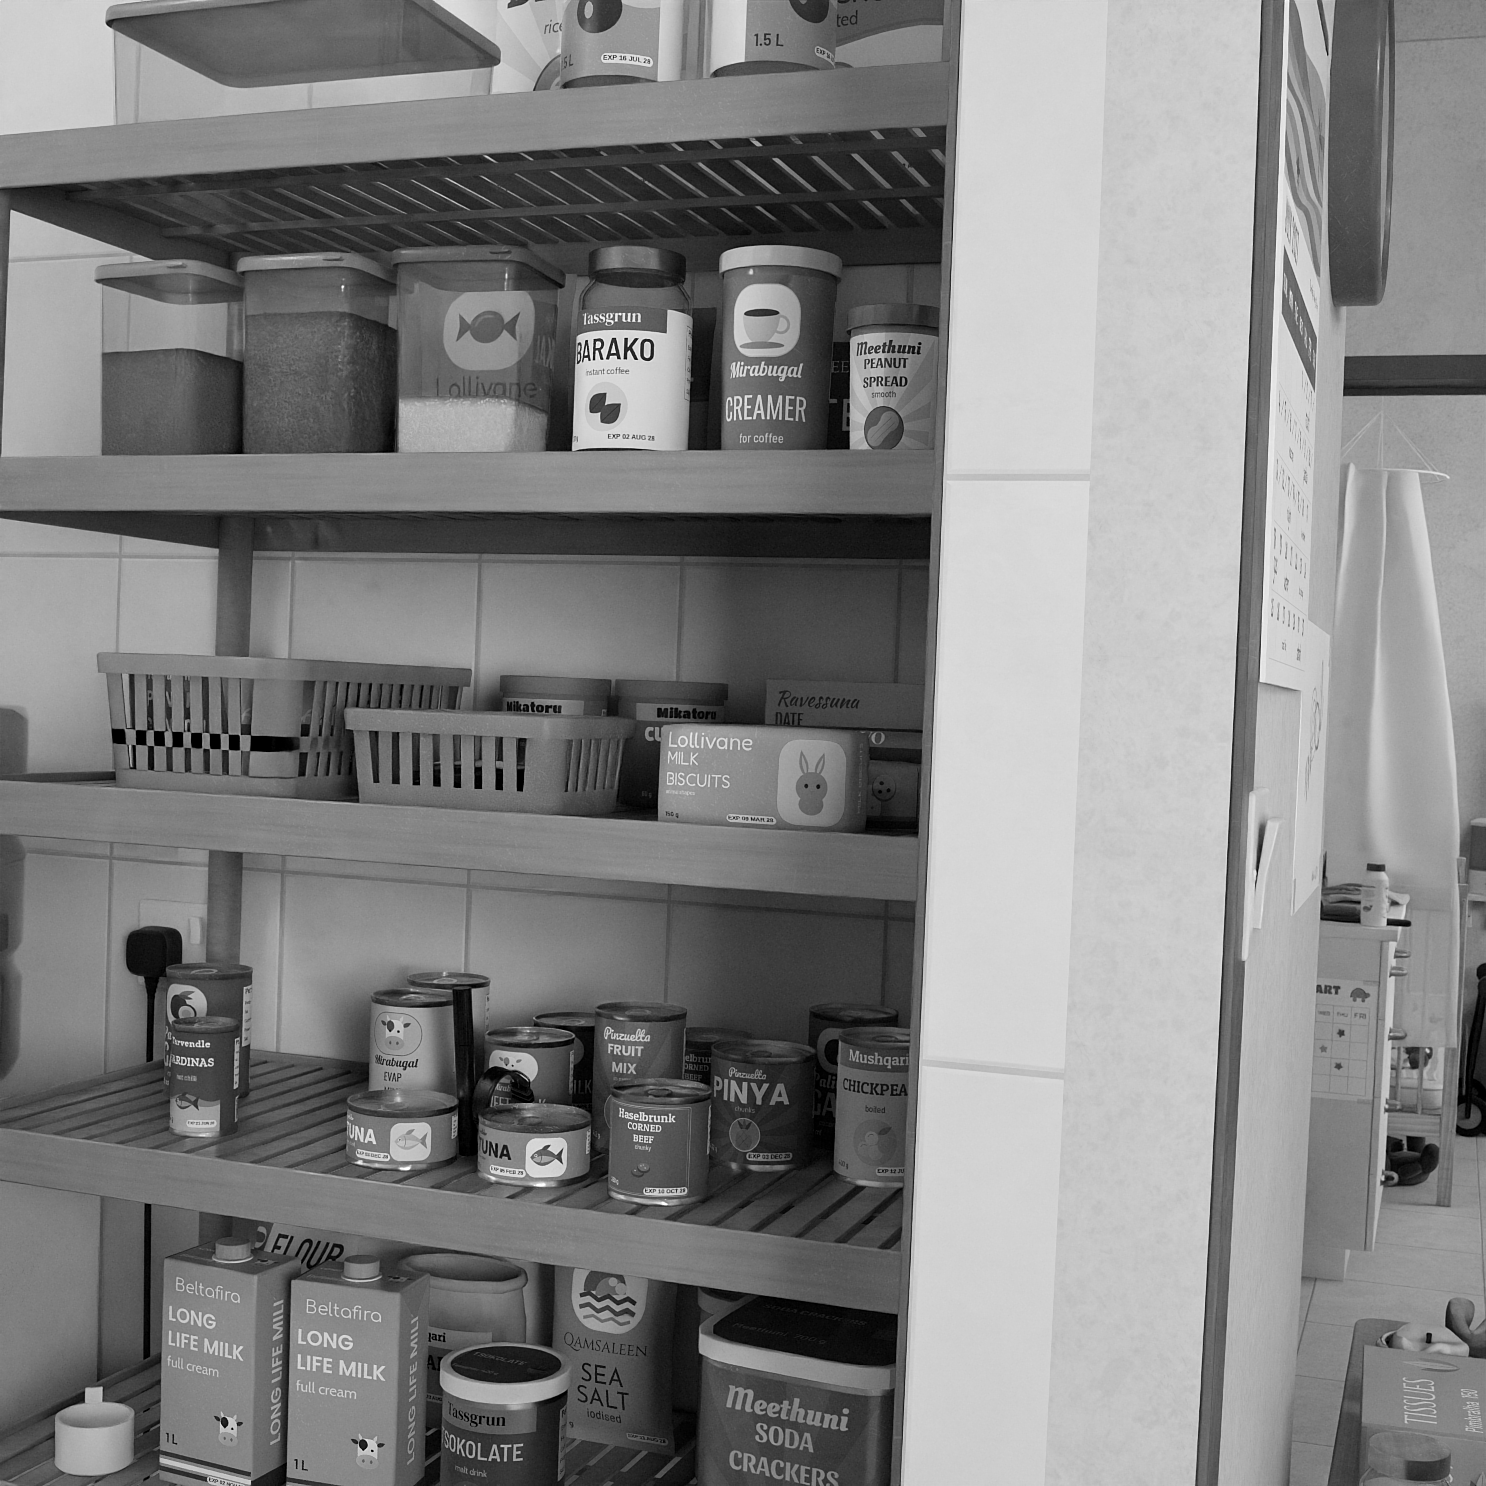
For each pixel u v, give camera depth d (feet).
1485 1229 17.772
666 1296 5.459
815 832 4.272
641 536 5.763
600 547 5.807
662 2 4.649
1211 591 3.174
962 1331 3.325
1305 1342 14.366
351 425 4.982
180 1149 4.978
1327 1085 16.007
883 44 5.029
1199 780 3.184
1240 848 3.176
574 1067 5.529
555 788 4.701
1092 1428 3.252
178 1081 5.122
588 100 4.430
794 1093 5.024
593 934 5.875
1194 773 3.186
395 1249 6.112
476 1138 5.050
